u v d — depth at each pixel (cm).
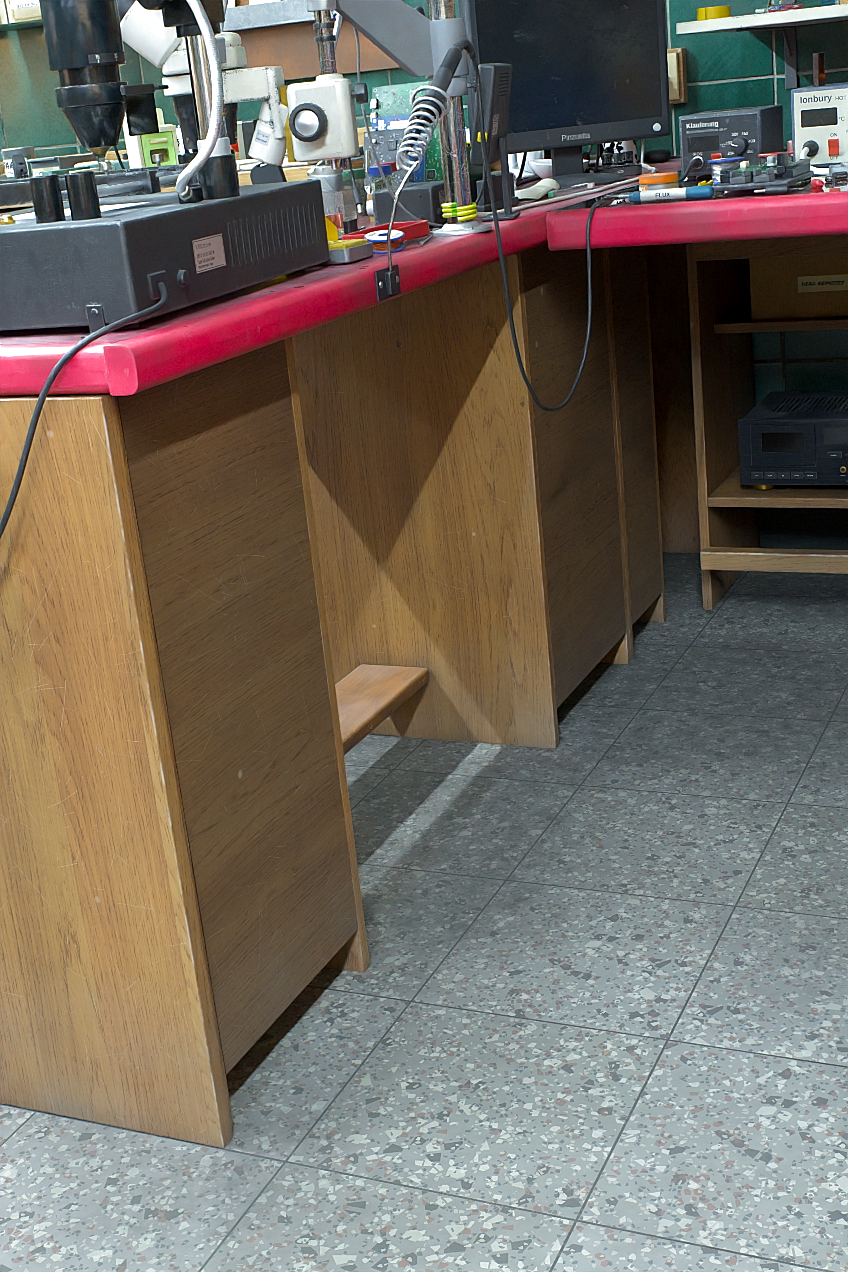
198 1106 161.4
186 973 156.1
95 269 141.6
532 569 241.0
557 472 244.7
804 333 320.6
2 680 153.2
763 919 194.4
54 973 163.4
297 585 172.8
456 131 200.4
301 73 343.3
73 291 143.0
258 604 165.5
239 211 159.0
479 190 229.1
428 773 245.5
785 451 295.2
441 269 191.0
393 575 251.0
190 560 153.6
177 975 156.7
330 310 166.2
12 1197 158.0
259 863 168.0
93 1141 165.4
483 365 233.4
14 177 365.9
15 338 147.0
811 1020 173.2
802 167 226.3
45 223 147.6
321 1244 147.1
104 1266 147.2
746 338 319.8
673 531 341.4
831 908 195.3
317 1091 169.8
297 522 172.2
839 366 320.0
